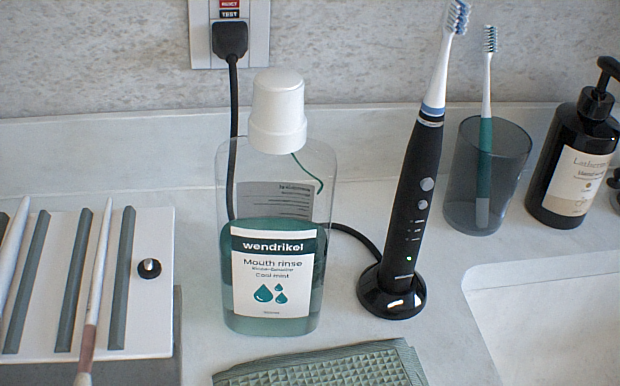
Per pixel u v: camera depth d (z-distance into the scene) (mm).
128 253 373
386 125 567
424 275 503
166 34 484
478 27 526
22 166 527
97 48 480
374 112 555
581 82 585
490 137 526
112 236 389
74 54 479
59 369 397
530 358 627
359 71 538
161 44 489
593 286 579
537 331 608
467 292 544
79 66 487
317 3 488
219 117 531
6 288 334
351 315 464
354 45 520
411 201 403
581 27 541
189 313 454
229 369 409
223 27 470
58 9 452
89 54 482
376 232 544
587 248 542
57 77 490
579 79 582
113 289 352
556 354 633
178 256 502
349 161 588
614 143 499
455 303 479
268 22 487
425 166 384
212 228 533
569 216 549
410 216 411
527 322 594
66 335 316
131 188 566
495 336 598
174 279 481
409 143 386
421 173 388
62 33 465
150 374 402
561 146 516
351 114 553
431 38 527
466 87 567
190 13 470
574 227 561
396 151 590
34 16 451
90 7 456
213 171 569
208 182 576
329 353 423
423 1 502
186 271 489
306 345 438
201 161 559
